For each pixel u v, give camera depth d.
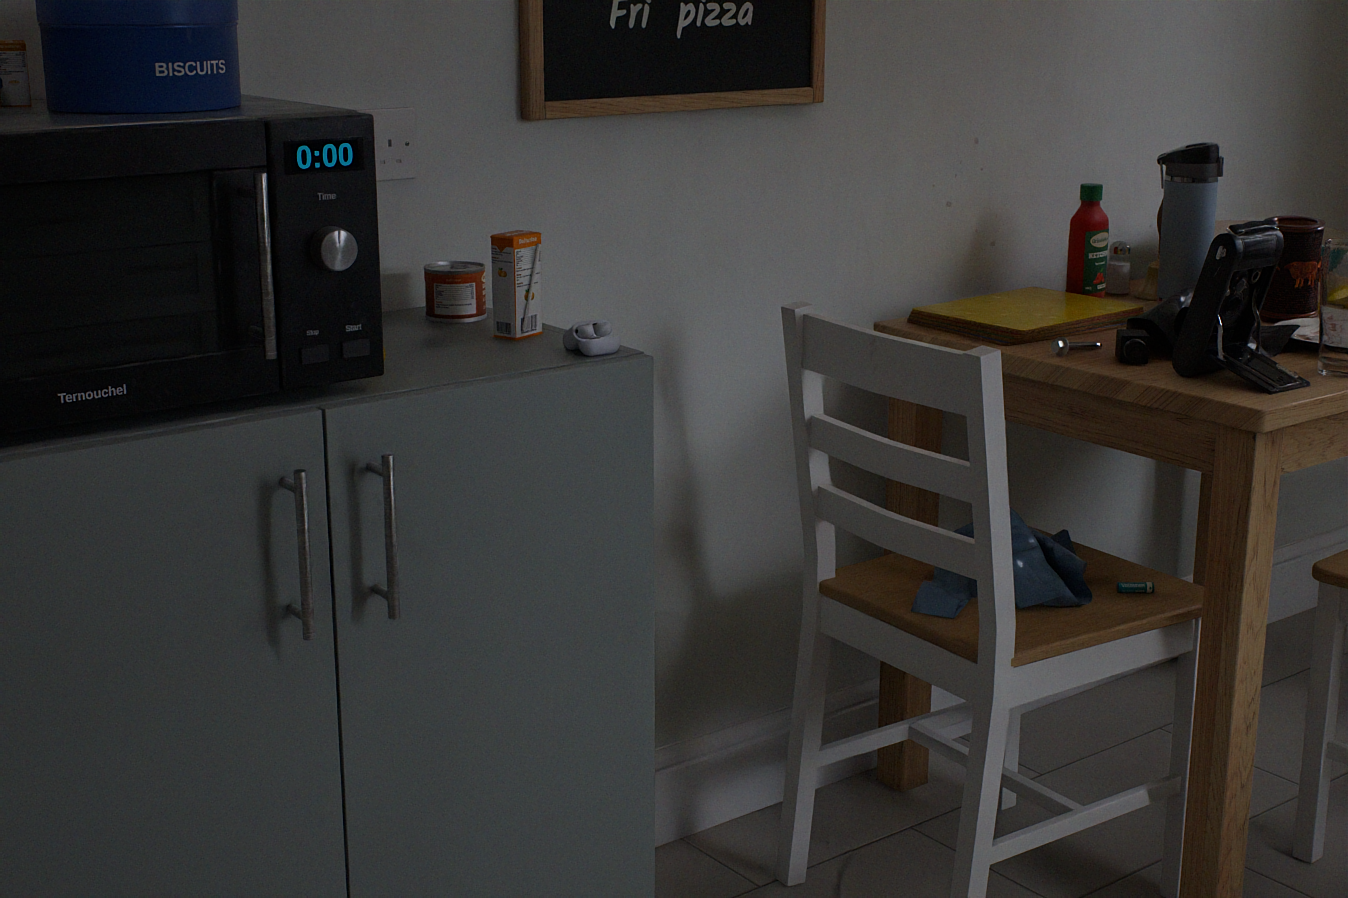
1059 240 2.987
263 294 1.661
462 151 2.255
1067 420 2.492
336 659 1.809
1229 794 2.358
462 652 1.898
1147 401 2.327
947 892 2.559
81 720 1.650
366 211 1.755
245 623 1.733
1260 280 2.354
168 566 1.672
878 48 2.651
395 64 2.173
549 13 2.272
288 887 1.825
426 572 1.849
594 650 2.008
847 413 2.766
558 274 2.383
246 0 2.042
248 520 1.713
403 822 1.896
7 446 1.599
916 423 2.706
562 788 2.021
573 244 2.388
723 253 2.549
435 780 1.910
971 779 2.247
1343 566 2.536
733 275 2.569
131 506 1.637
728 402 2.613
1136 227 3.104
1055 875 2.607
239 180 1.668
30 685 1.613
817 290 2.675
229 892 1.784
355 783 1.849
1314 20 3.298
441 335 2.071
